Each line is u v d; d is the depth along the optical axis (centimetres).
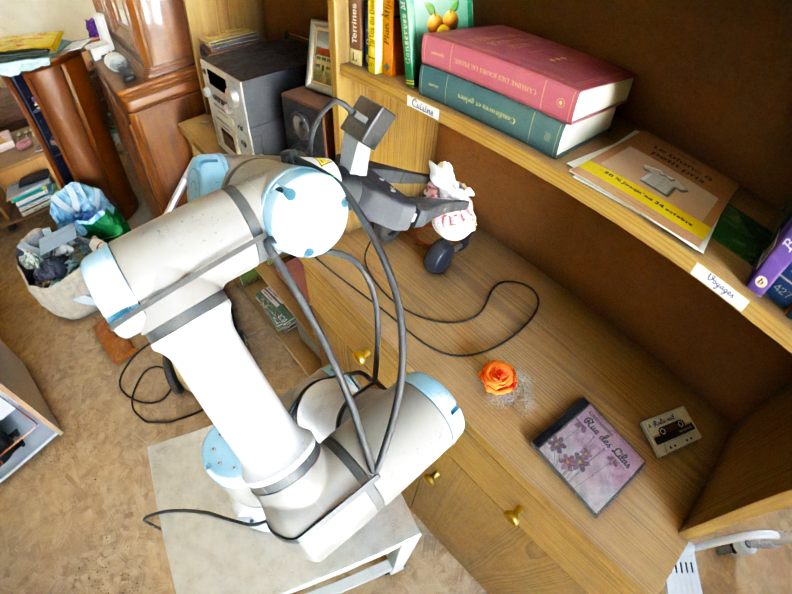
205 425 136.8
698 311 56.1
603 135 46.9
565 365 65.6
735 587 100.1
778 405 45.3
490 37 46.6
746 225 36.2
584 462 53.5
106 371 147.8
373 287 36.7
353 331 78.1
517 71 39.2
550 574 61.5
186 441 66.4
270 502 26.9
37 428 125.6
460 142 80.6
